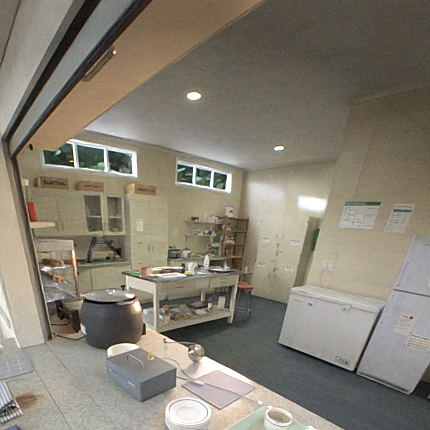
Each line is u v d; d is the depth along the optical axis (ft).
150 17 1.239
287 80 7.870
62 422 2.748
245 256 22.884
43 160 12.357
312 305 10.422
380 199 9.076
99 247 16.214
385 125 8.202
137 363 3.319
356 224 9.962
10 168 3.242
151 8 1.181
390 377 9.036
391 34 5.534
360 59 6.534
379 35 5.613
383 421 7.517
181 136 13.539
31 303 4.164
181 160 16.673
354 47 6.110
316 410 7.952
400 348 8.513
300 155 15.599
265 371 10.092
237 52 6.698
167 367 3.243
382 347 8.957
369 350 9.339
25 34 1.638
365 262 10.182
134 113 10.819
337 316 9.818
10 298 3.934
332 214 10.526
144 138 13.963
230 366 10.373
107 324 3.963
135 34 1.364
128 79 1.826
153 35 1.371
